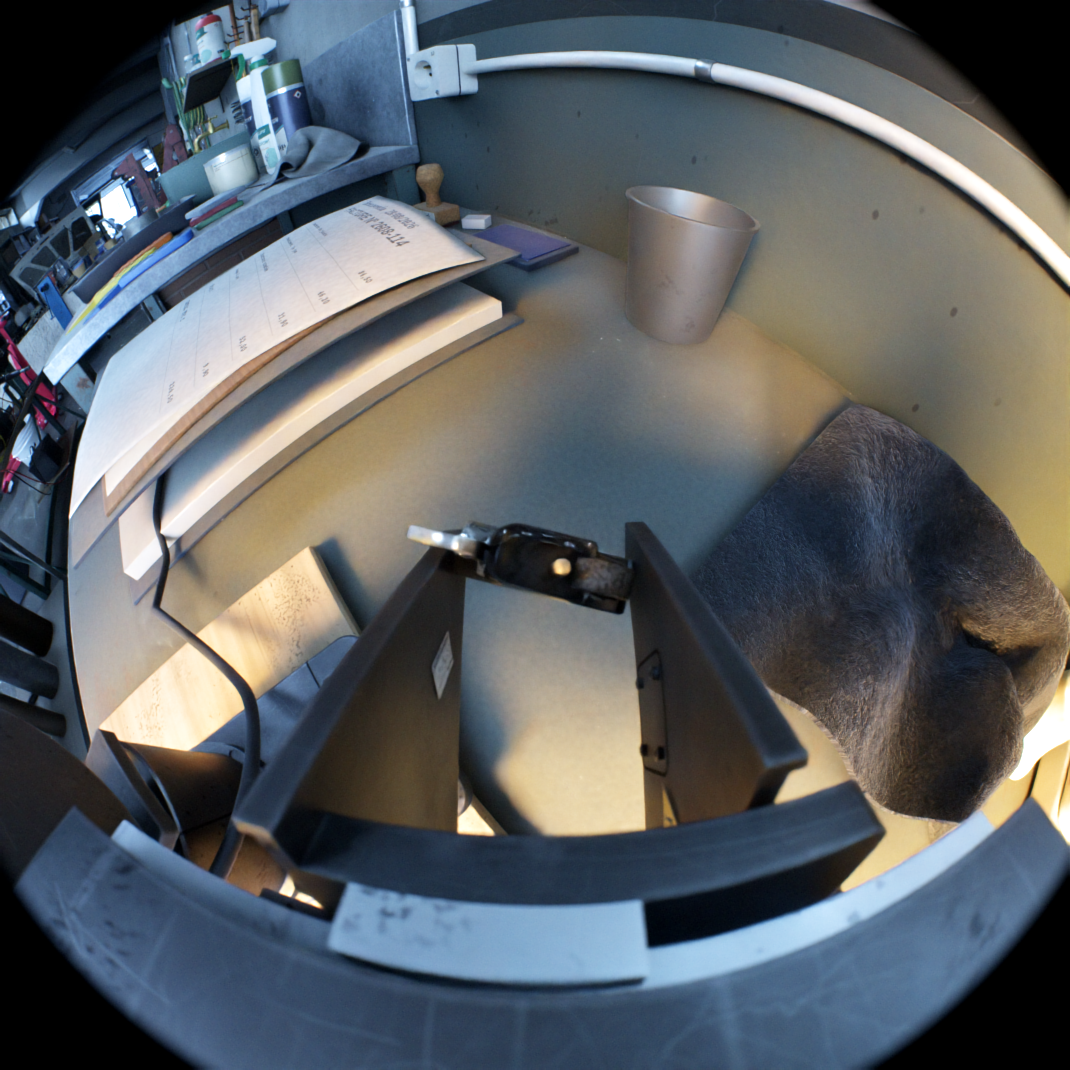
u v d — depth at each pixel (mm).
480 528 82
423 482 192
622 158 229
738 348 246
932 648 140
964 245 92
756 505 180
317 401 201
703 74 120
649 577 72
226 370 160
